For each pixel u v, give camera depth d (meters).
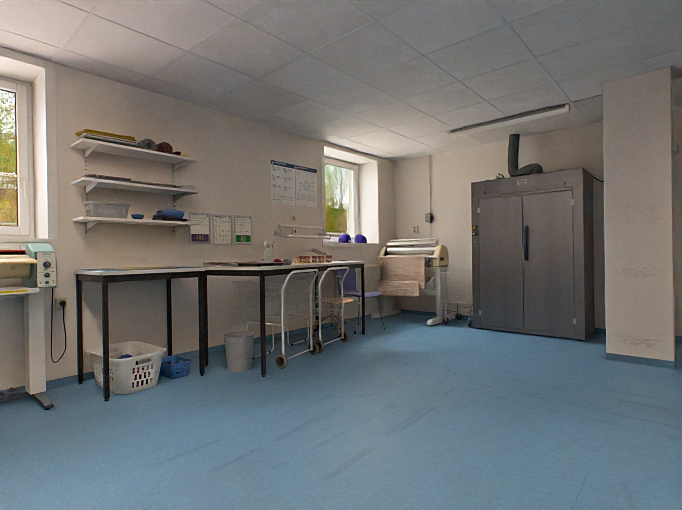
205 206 3.860
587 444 1.960
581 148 4.624
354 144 5.278
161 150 3.275
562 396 2.605
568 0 2.302
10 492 1.634
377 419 2.286
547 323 4.353
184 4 2.288
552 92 3.643
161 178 3.541
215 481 1.686
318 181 5.039
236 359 3.242
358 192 6.215
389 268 5.715
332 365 3.400
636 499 1.527
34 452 1.965
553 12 2.419
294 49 2.806
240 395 2.710
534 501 1.521
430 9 2.368
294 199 4.725
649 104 3.249
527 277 4.482
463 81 3.370
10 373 2.747
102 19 2.418
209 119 3.901
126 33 2.577
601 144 4.495
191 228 3.747
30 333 2.647
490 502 1.519
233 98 3.668
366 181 6.109
